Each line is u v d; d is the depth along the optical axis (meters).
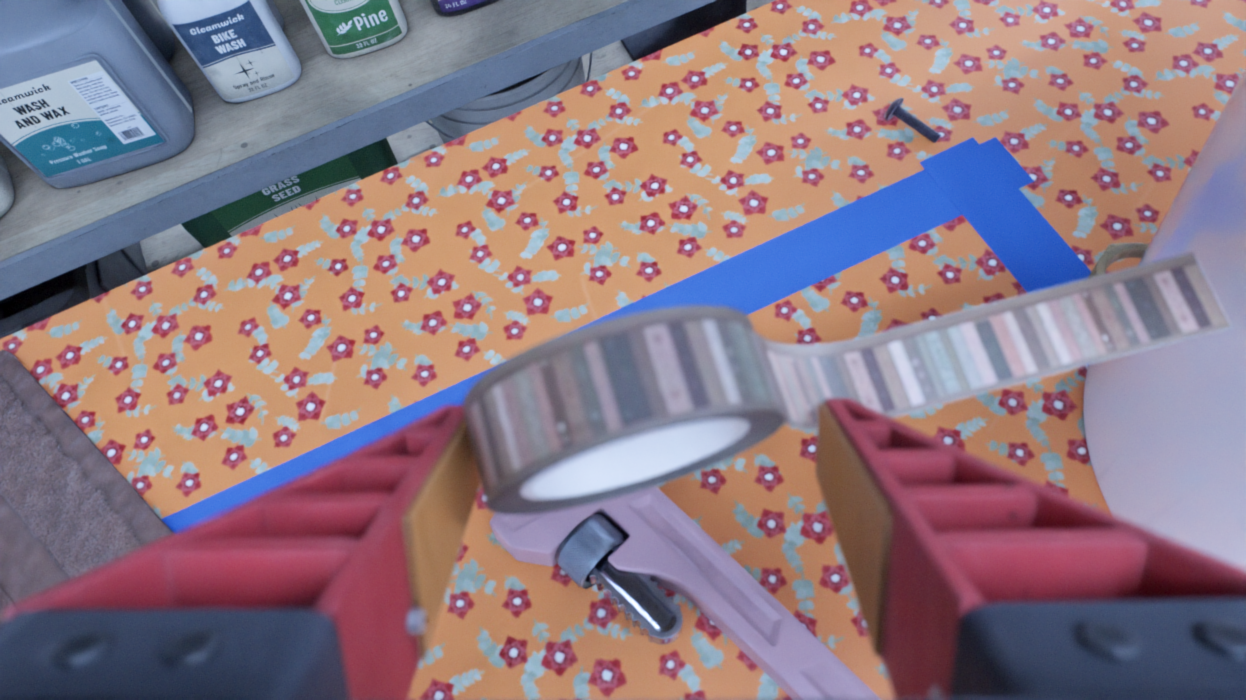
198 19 0.944
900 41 0.524
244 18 0.961
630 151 0.510
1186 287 0.160
